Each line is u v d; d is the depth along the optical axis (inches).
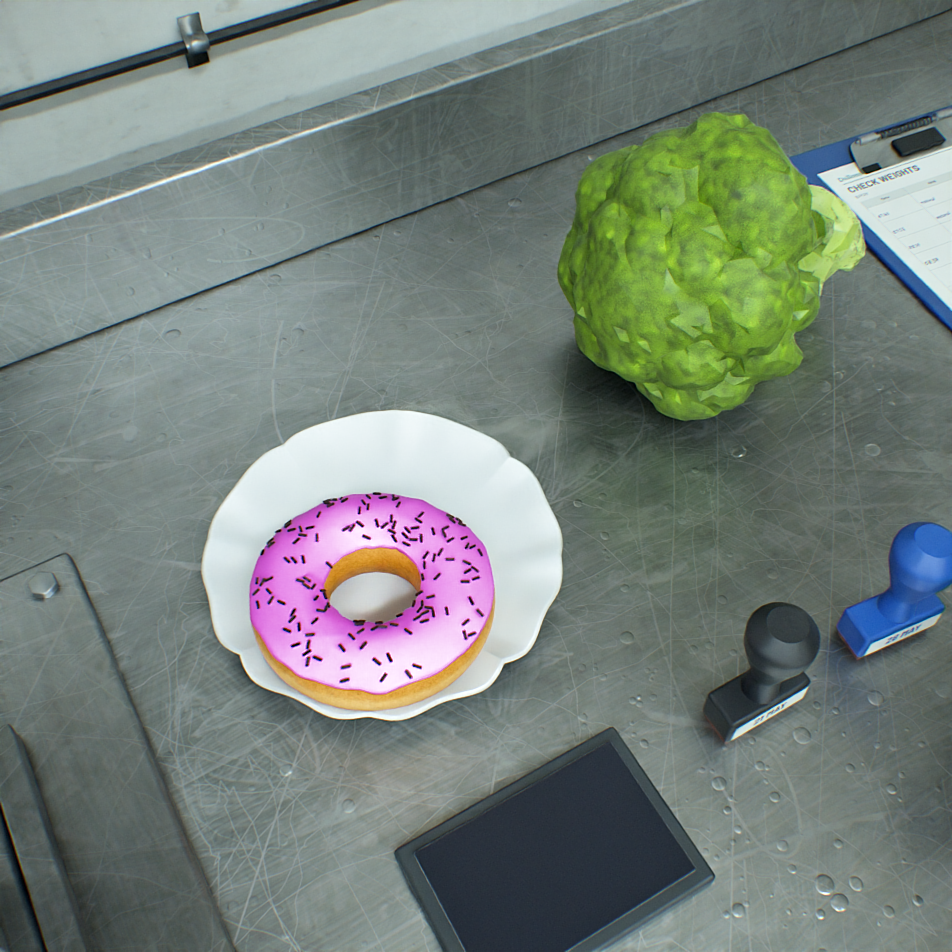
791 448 22.05
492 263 25.26
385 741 18.38
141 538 20.79
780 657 16.30
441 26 26.31
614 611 19.85
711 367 19.98
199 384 23.08
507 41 27.64
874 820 17.58
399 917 16.71
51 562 19.79
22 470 21.75
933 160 27.20
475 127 25.36
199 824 17.56
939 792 17.85
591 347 21.75
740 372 20.55
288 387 23.03
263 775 18.04
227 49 23.89
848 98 28.98
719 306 19.16
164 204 22.53
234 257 24.43
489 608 18.12
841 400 22.80
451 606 17.80
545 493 21.40
